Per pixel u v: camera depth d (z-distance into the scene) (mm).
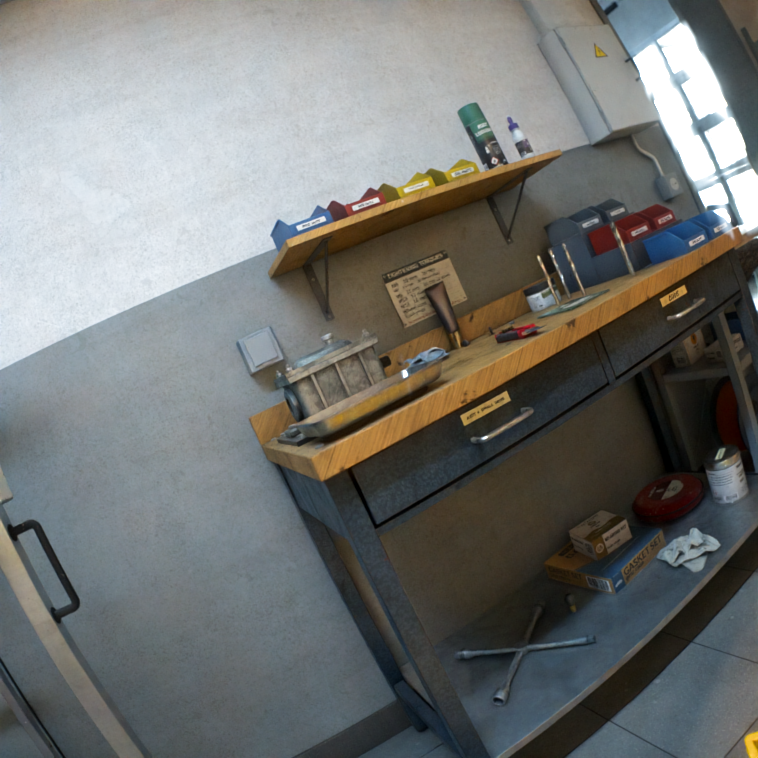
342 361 1042
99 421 1189
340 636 1321
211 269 1308
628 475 1665
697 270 1141
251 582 1266
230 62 1369
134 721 1125
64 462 1152
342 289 1412
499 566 1484
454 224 1538
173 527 1221
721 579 1297
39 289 1165
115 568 1165
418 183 1237
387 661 1288
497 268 1570
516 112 1662
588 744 1000
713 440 1825
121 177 1251
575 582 1338
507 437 928
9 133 1156
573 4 1763
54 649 775
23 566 778
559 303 1334
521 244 1607
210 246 1312
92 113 1235
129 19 1281
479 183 1319
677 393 1774
